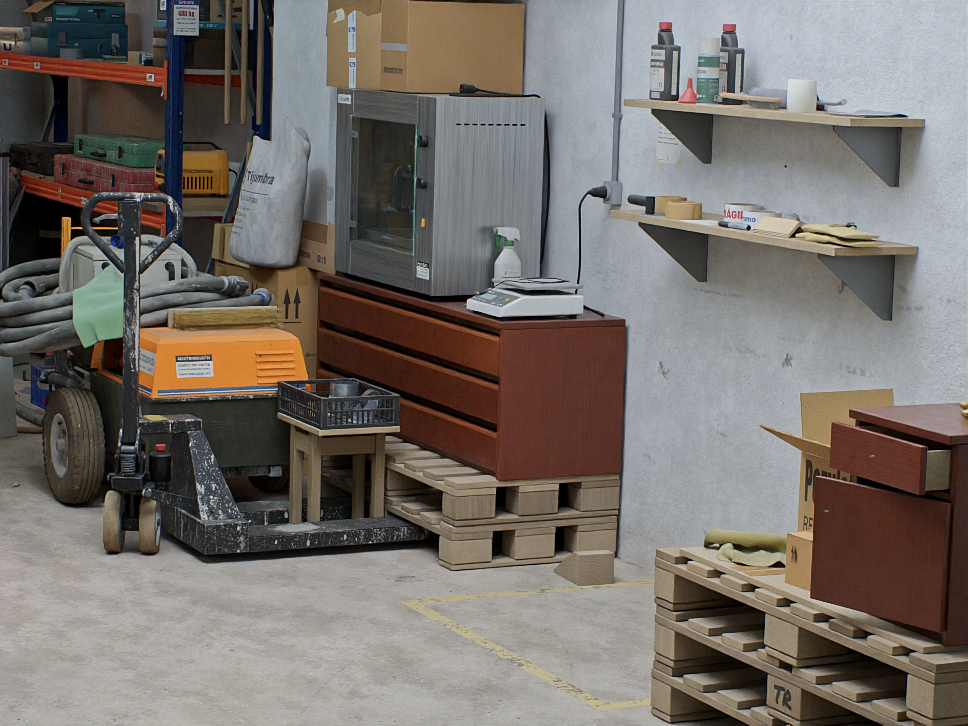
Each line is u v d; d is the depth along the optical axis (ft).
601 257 27.010
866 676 18.767
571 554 25.608
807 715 18.796
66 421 28.428
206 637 22.948
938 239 21.513
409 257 27.812
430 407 29.783
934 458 17.253
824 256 21.818
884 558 17.711
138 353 25.896
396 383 28.317
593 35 26.997
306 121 31.349
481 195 27.412
